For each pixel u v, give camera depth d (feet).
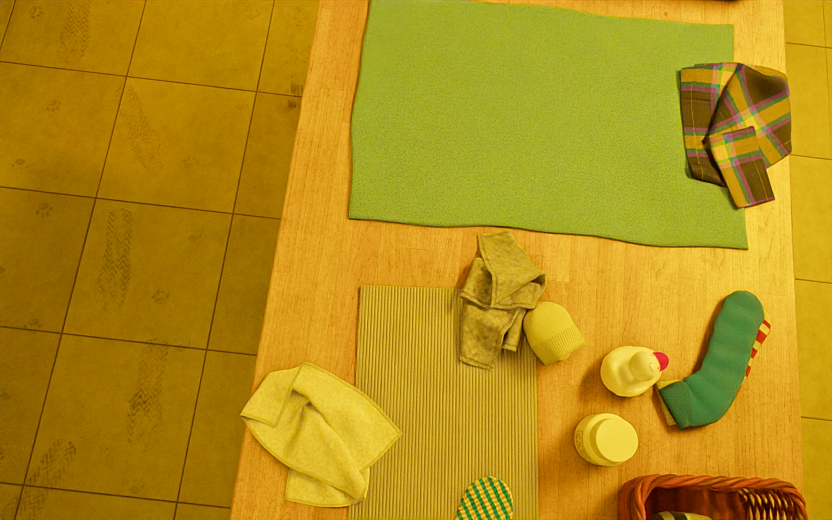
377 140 3.435
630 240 3.348
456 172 3.409
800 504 2.693
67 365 5.966
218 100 6.697
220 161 6.529
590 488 3.047
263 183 6.489
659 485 2.981
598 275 3.311
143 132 6.575
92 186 6.409
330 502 2.973
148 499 5.708
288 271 3.252
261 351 3.146
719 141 3.448
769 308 3.303
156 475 5.758
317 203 3.348
